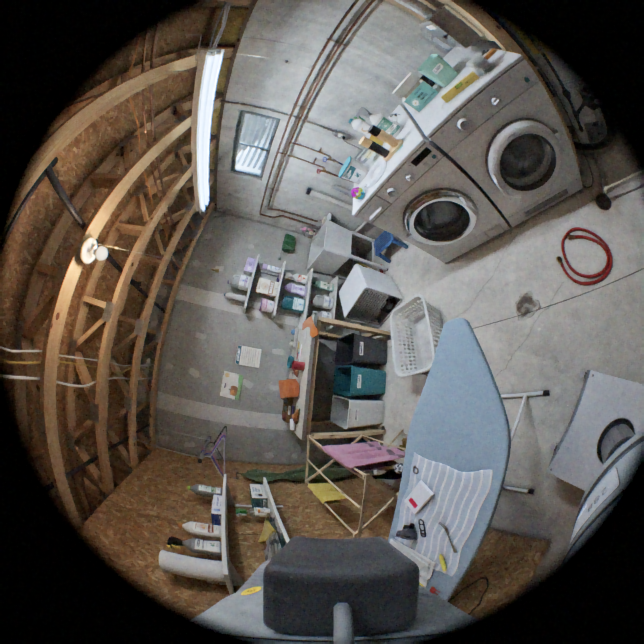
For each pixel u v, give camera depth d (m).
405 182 0.936
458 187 0.879
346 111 1.109
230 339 2.030
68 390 0.410
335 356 2.521
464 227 1.134
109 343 0.694
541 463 0.513
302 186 1.955
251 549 0.514
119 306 0.779
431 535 0.330
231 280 2.028
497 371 1.030
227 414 1.795
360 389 1.903
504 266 1.103
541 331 0.794
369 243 2.850
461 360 0.516
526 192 0.682
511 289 1.038
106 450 0.484
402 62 0.612
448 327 0.589
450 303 1.539
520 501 0.487
